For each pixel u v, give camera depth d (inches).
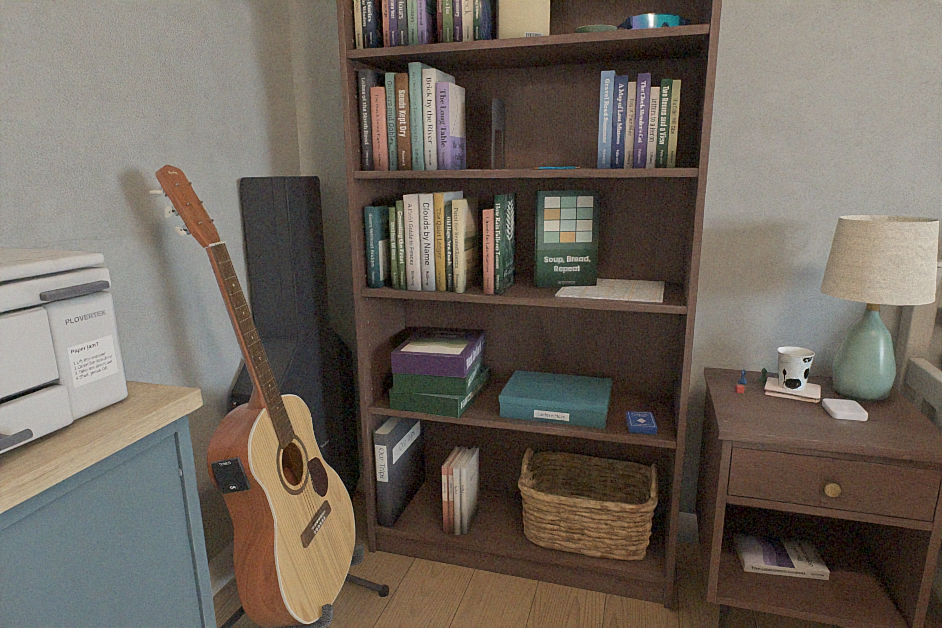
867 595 50.73
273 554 46.92
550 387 63.02
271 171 68.08
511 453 73.35
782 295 61.26
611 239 63.82
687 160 59.85
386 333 68.28
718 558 50.00
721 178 60.31
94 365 28.94
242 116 62.76
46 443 26.38
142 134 50.71
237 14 61.08
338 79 69.45
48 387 26.82
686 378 53.77
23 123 41.15
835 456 45.37
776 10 55.60
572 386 63.23
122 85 48.53
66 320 27.45
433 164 56.90
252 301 66.22
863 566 54.38
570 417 59.37
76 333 27.96
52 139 43.19
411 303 72.42
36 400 25.91
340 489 59.20
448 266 59.12
